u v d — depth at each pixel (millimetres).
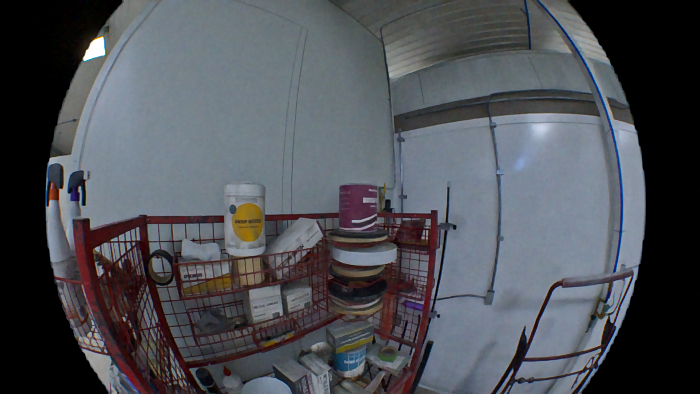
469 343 1056
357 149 1240
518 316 814
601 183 345
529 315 746
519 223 915
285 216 721
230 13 505
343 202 767
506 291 932
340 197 788
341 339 673
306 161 945
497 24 1010
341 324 767
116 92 208
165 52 339
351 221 743
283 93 825
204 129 569
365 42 1364
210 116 580
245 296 527
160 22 227
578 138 489
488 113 1021
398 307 1575
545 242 752
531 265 817
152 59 301
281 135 835
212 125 592
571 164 577
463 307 1159
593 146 374
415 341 1412
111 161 268
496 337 902
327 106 1043
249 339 670
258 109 738
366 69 1349
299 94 896
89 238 56
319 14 950
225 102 619
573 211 580
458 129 1219
